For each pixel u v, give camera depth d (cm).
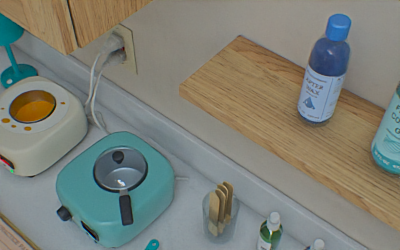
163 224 106.0
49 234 104.7
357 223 89.6
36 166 110.7
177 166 115.8
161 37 95.3
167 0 87.4
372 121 67.8
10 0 56.1
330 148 64.9
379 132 60.1
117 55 106.3
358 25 64.5
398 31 61.3
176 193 111.0
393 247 86.9
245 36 79.6
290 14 70.8
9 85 131.0
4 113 112.9
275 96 70.9
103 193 99.3
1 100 115.5
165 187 101.3
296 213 97.5
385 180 61.7
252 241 103.5
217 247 102.6
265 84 72.5
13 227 104.9
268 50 77.2
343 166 63.0
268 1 72.1
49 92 117.2
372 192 60.5
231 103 70.0
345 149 64.7
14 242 100.7
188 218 106.9
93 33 56.6
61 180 101.3
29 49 137.4
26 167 109.6
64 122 111.5
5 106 114.3
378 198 60.0
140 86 112.4
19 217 107.3
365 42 65.3
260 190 101.3
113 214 96.2
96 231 96.8
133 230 100.0
